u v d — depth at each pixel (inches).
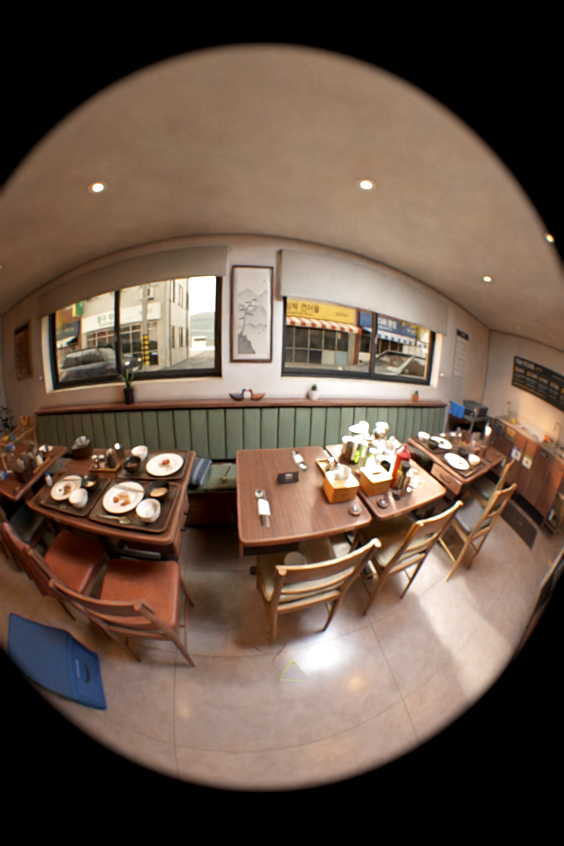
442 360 76.05
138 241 46.49
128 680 15.75
